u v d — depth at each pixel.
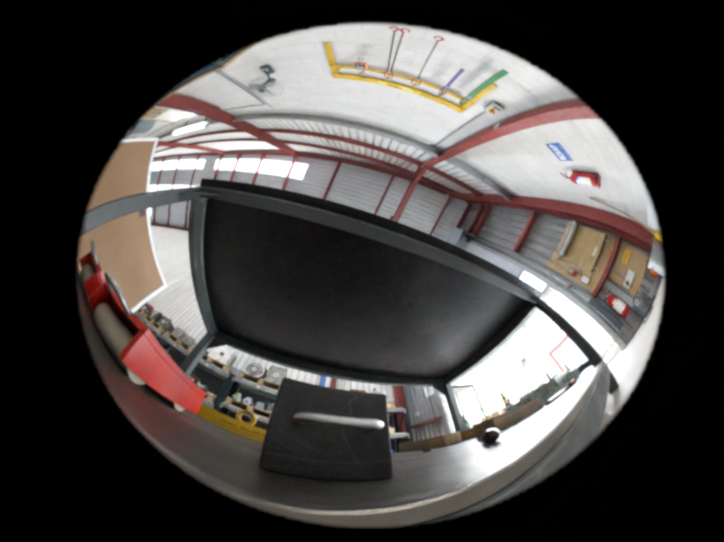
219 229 0.568
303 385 0.111
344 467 0.051
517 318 0.843
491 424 0.291
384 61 0.378
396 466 0.097
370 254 0.653
